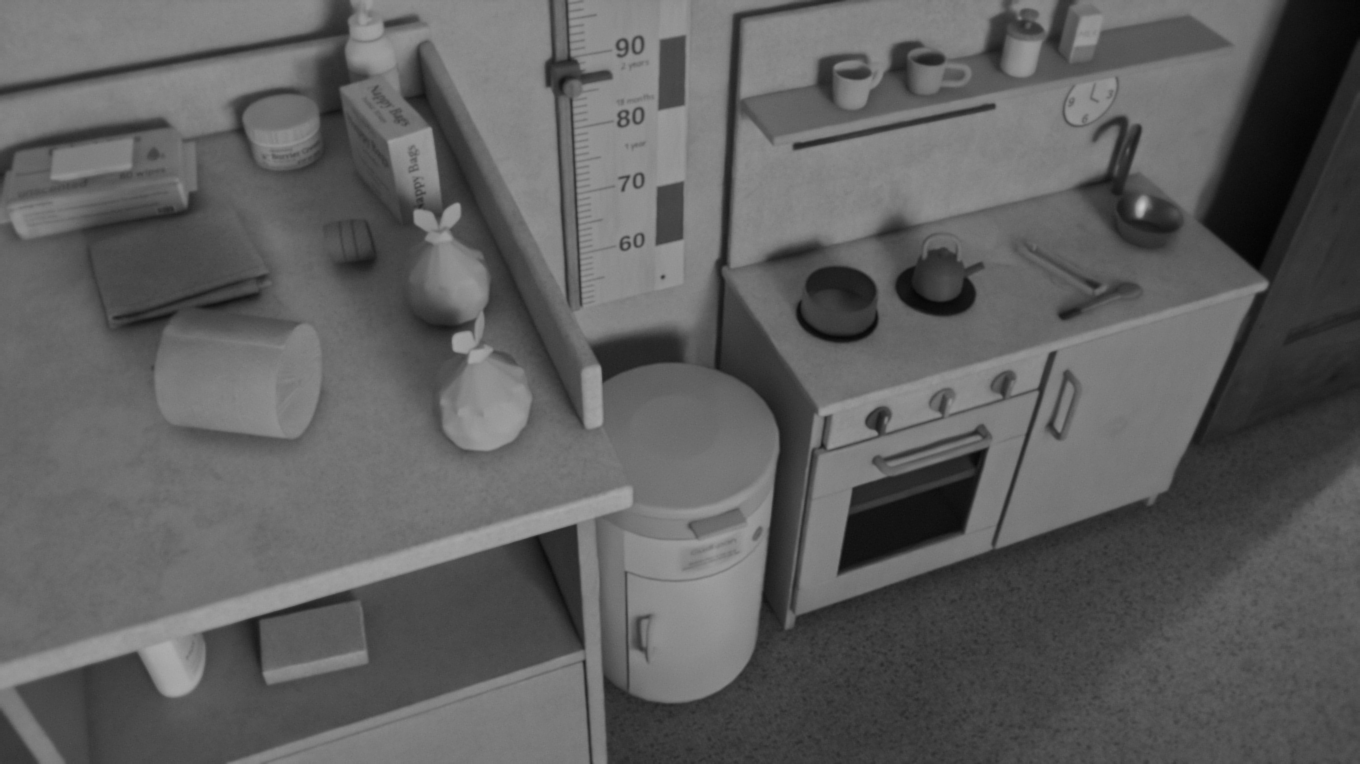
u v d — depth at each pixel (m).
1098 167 1.911
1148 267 1.777
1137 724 1.815
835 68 1.525
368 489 0.942
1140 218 1.856
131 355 1.049
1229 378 2.117
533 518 0.929
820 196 1.721
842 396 1.562
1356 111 1.745
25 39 1.205
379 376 1.036
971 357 1.623
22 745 1.109
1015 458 1.818
